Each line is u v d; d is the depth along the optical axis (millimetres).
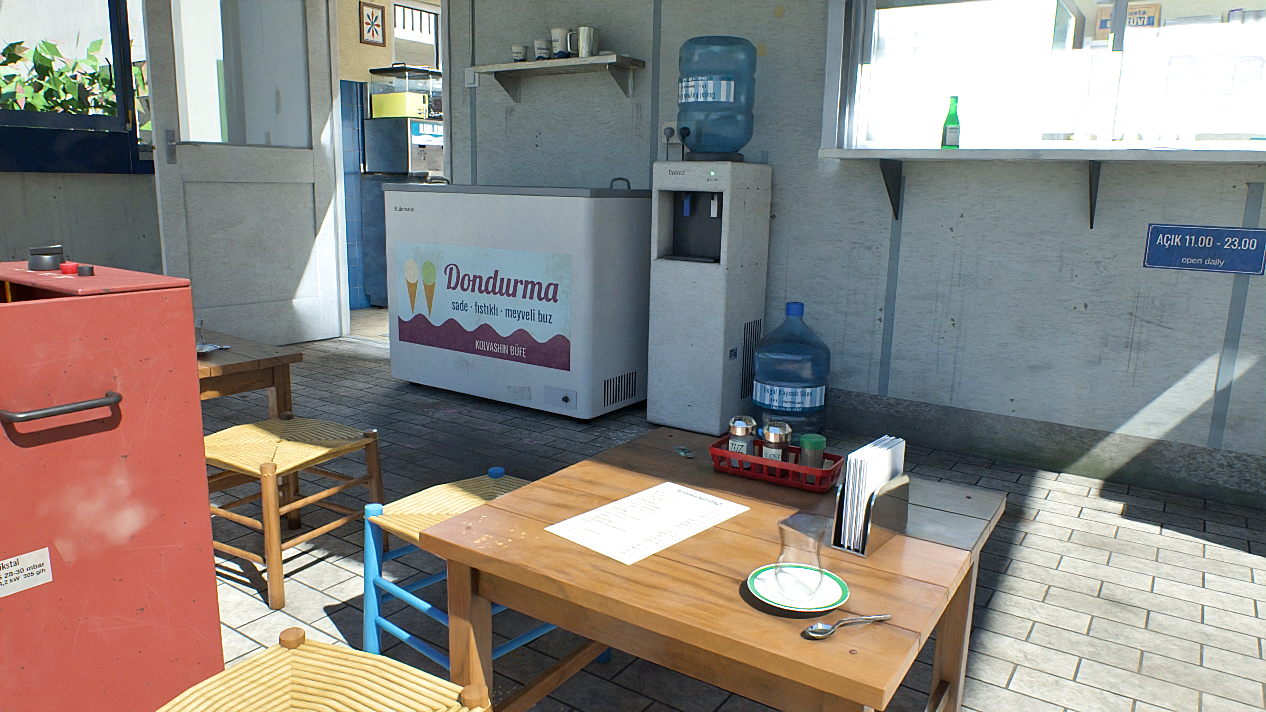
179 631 1195
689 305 2944
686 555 1022
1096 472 2650
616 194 3005
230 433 1921
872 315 2981
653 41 3302
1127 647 1662
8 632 1011
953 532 1107
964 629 1248
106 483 1086
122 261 4527
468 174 3966
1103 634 1710
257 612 1724
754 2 3046
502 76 3623
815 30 2937
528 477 2556
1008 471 2709
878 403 3018
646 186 3425
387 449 2788
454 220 3259
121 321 1076
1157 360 2508
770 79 3058
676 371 3016
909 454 2863
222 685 966
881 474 1050
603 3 3405
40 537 1028
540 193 2999
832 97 2855
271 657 1038
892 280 2920
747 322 3031
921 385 2921
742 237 2912
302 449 1823
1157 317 2491
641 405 3419
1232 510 2405
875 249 2939
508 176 3830
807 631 842
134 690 1151
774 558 1019
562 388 3082
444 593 1826
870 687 763
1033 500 2456
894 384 2975
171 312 1128
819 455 1257
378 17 5550
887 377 2983
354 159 5556
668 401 3056
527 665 1561
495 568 1006
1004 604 1830
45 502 1028
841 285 3028
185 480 1175
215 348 2098
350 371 3896
